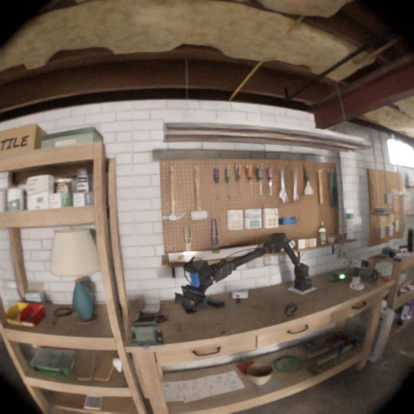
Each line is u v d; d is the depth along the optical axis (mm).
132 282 1463
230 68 1432
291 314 1128
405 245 1940
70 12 530
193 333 1043
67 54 823
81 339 941
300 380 1241
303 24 725
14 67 746
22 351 1238
